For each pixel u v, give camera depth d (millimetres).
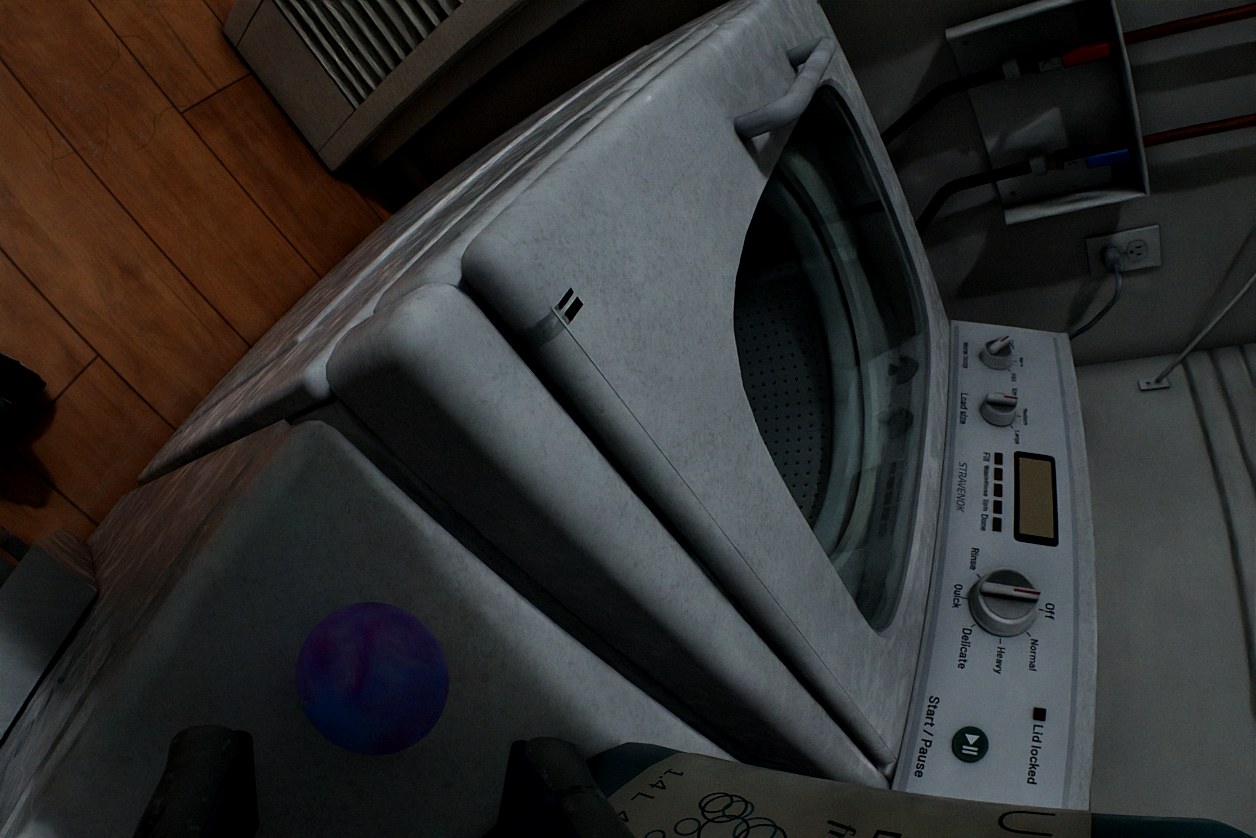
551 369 212
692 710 359
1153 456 713
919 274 685
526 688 183
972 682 498
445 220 294
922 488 572
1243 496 588
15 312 600
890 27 645
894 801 144
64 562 195
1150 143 570
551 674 192
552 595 279
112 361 718
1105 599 637
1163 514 653
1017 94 634
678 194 269
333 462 143
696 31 433
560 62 852
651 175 253
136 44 716
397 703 113
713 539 267
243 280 894
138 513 305
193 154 817
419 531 161
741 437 289
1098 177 660
